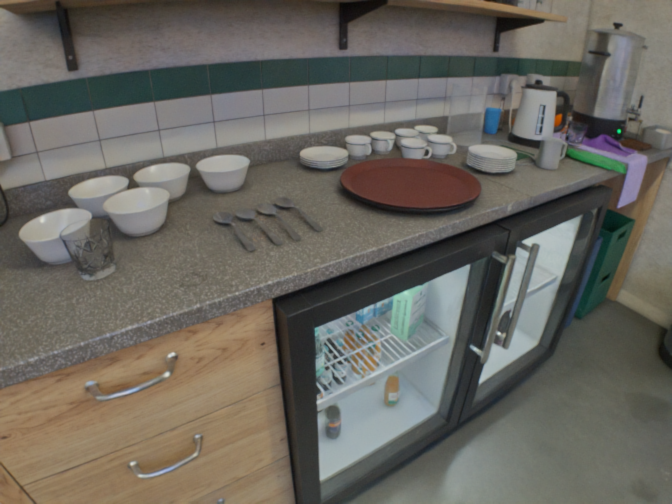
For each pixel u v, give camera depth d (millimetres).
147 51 904
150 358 599
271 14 1023
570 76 1889
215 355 667
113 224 838
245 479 868
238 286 640
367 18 1177
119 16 836
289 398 786
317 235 794
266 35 1042
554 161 1173
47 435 550
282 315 674
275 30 1049
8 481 540
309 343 714
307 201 944
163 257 718
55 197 914
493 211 919
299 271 680
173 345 612
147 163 1007
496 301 951
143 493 714
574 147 1448
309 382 763
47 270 674
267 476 909
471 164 1155
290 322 666
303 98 1178
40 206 902
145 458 679
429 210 853
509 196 986
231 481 844
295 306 679
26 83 789
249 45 1030
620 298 2053
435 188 994
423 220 857
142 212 744
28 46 759
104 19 821
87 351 525
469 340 1070
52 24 767
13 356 484
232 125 1098
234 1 958
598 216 1232
